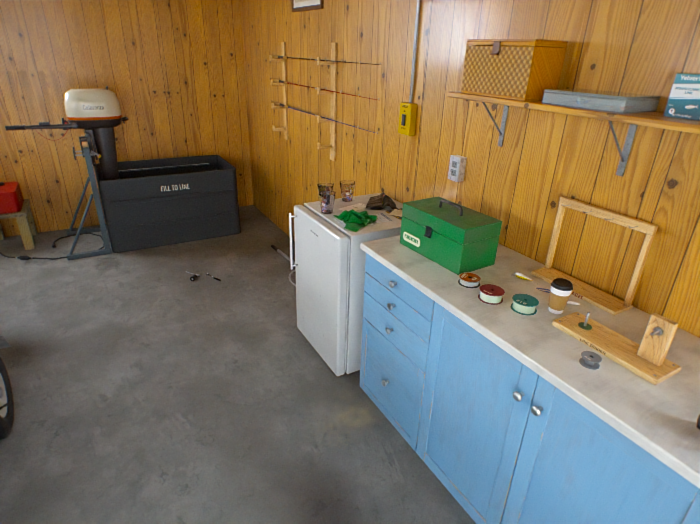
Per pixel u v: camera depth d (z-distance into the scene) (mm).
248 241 4187
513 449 1397
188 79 4345
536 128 1739
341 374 2436
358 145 2910
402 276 1723
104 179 3870
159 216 3909
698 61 1251
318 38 3107
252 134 4725
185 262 3738
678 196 1356
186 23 4160
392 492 1849
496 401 1434
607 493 1139
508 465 1431
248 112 4705
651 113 1304
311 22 3152
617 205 1521
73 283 3350
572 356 1263
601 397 1114
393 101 2499
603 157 1533
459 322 1510
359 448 2048
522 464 1375
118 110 3670
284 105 3641
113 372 2463
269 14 3760
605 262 1596
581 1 1499
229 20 4327
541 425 1279
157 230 3946
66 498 1776
